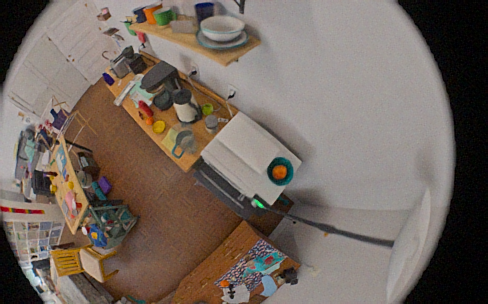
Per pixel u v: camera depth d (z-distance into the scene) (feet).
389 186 1.161
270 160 2.111
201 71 2.842
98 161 5.904
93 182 5.314
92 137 6.214
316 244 2.766
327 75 1.119
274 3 0.797
